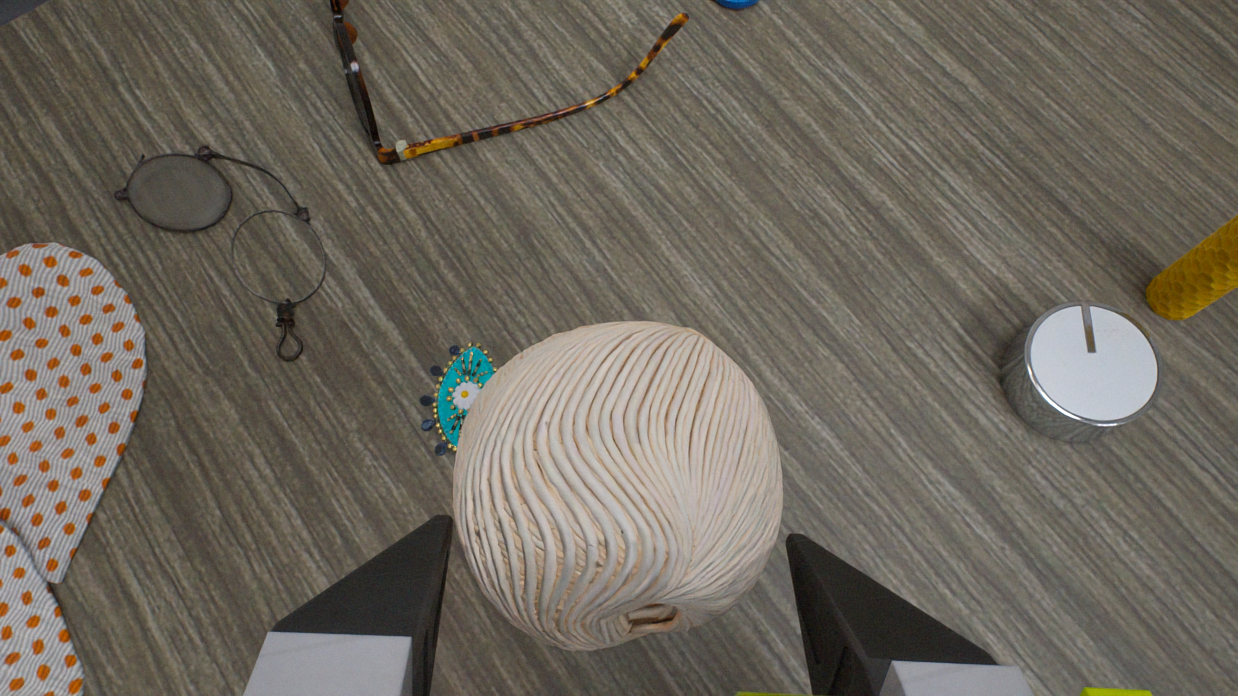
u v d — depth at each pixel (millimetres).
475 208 390
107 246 390
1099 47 406
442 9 427
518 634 328
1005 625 323
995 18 414
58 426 359
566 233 384
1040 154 388
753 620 327
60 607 338
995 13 414
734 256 377
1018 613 324
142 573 341
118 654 331
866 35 413
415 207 391
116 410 360
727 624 327
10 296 368
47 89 419
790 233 380
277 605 335
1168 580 326
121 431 357
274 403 362
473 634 329
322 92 413
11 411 361
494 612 331
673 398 183
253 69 419
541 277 377
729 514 180
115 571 342
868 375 357
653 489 173
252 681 132
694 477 176
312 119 409
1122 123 392
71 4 436
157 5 434
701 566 179
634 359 186
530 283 376
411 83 413
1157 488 338
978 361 357
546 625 190
